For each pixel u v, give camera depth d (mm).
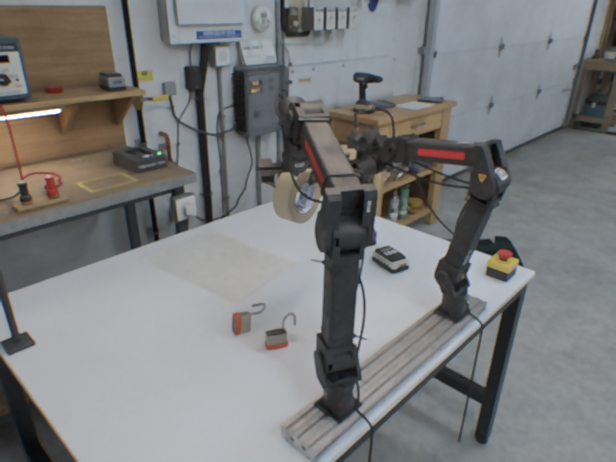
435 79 3849
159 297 1369
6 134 1835
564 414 1961
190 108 2396
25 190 1485
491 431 1823
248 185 2833
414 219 3429
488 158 1033
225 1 2218
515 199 4131
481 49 4239
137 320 1269
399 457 1766
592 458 1772
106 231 2276
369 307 1335
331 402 931
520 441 1837
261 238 1718
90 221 2204
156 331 1227
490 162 1037
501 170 1072
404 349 1129
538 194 4246
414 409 1976
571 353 2306
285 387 1054
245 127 2574
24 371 1090
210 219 2648
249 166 2793
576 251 3267
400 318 1290
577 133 6302
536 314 2595
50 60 1865
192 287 1418
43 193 1633
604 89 6852
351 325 884
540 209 3934
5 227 1428
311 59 2884
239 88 2507
